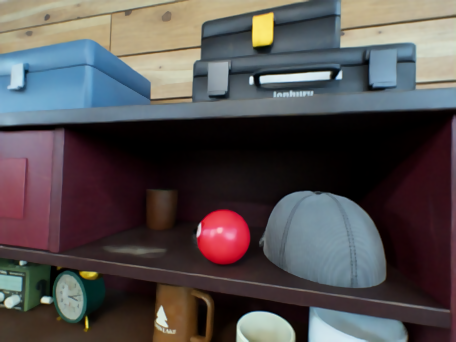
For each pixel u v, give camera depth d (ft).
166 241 1.304
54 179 1.075
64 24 2.343
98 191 1.290
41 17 2.428
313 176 1.675
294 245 0.910
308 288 0.792
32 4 2.464
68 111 1.009
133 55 2.148
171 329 1.310
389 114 0.727
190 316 1.356
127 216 1.548
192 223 1.818
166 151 1.976
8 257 1.123
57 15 2.375
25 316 1.634
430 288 0.773
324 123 0.867
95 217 1.273
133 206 1.611
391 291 0.788
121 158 1.475
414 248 0.867
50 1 2.402
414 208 0.873
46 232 1.077
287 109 0.776
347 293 0.765
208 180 1.874
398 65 0.903
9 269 1.698
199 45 1.966
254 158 1.786
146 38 2.097
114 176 1.415
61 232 1.072
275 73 0.914
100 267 0.989
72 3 2.329
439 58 1.533
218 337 1.478
